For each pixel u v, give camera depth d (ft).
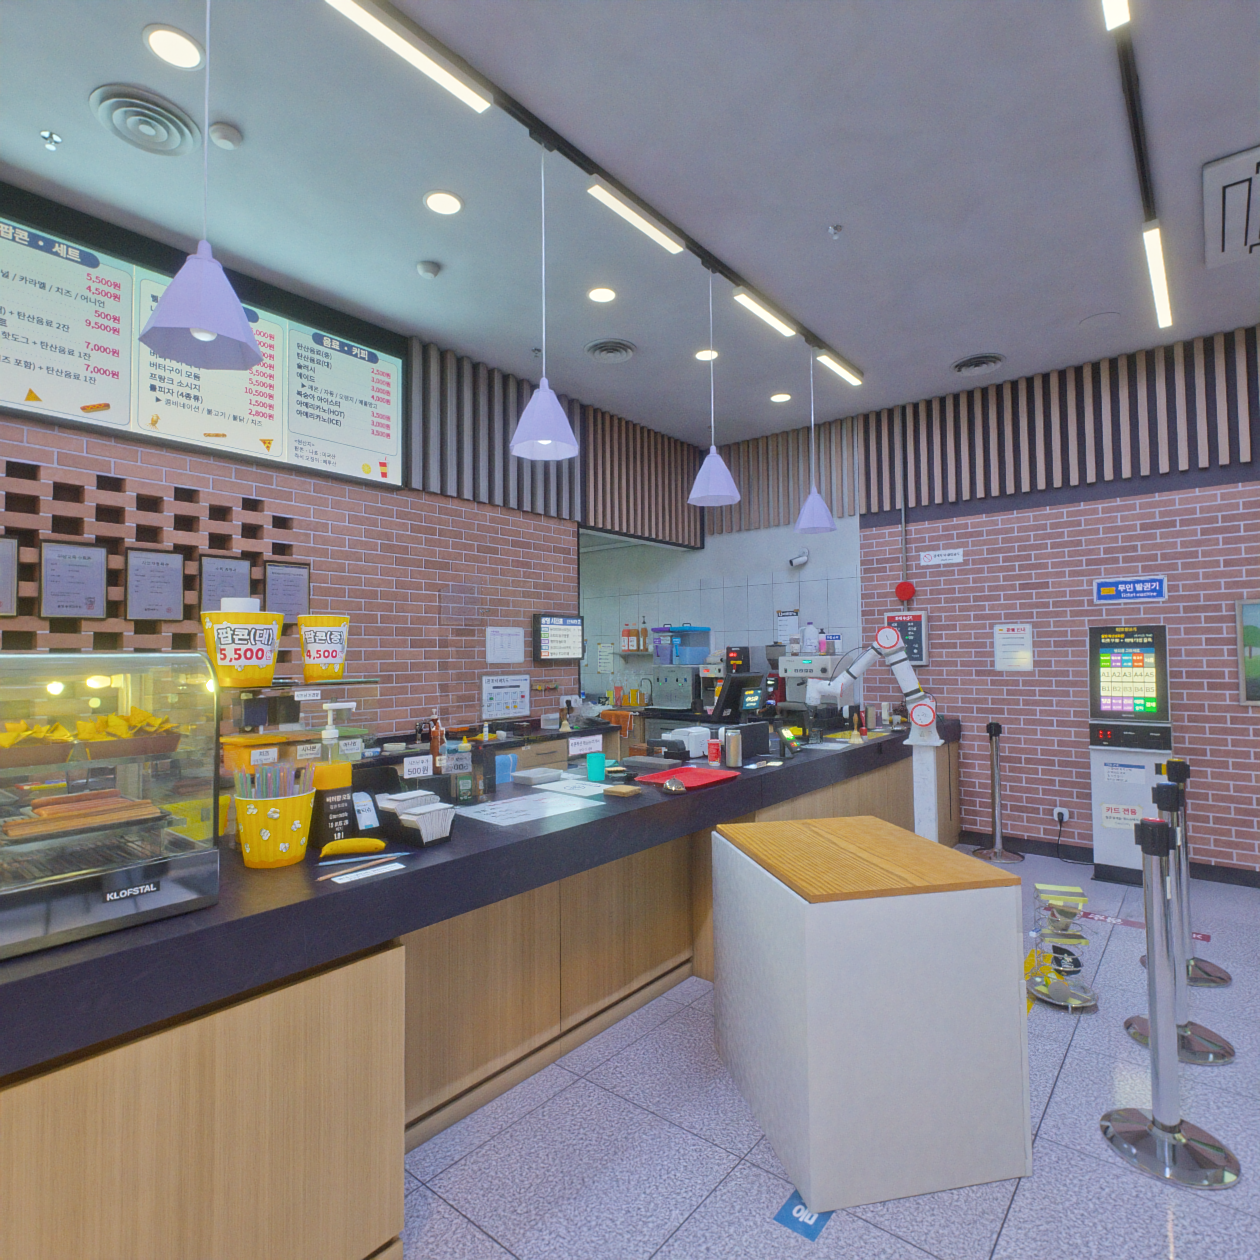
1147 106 8.200
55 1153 3.787
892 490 18.226
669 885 9.779
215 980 4.352
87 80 7.680
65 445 9.710
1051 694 15.865
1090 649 14.508
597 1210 5.882
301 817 5.672
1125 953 10.753
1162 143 8.803
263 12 6.893
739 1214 5.825
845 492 19.021
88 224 9.991
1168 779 10.252
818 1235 5.607
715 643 21.504
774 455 20.249
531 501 16.391
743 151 8.868
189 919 4.464
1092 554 15.439
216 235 10.515
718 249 11.012
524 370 15.608
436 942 6.874
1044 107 8.200
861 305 12.837
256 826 5.500
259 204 9.807
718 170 9.212
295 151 8.788
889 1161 5.963
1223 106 8.212
